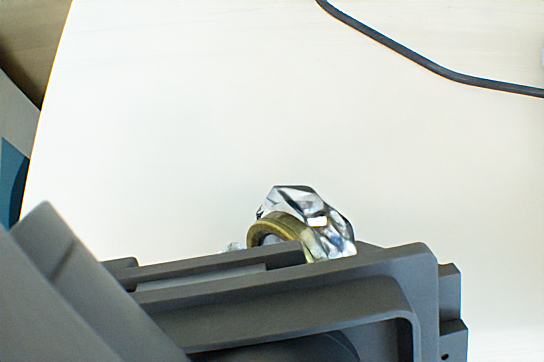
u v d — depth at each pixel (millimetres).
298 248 142
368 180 263
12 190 566
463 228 249
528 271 237
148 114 289
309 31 302
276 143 275
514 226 247
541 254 240
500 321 230
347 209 259
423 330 132
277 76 291
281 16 308
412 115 275
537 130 266
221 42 304
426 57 289
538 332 225
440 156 265
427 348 135
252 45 301
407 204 257
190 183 271
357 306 114
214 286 129
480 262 242
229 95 289
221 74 295
